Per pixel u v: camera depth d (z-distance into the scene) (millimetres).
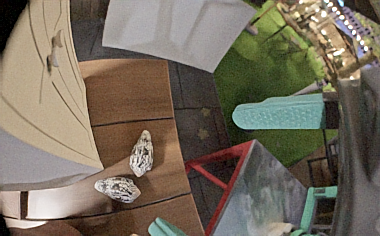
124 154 156
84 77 134
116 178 131
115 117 159
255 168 465
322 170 2636
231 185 426
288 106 93
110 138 149
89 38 782
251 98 1845
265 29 3073
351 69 5462
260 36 2707
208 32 1053
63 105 55
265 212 441
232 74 1785
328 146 3324
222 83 1638
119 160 151
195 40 1092
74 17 556
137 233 135
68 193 94
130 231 131
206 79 1505
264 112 107
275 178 510
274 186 497
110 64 163
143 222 145
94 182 123
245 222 387
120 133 159
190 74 1400
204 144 1298
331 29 8922
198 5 822
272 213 459
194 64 1309
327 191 447
